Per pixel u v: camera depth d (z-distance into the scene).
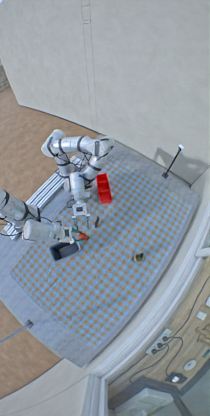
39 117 3.142
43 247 1.043
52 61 1.609
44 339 0.741
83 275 0.961
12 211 0.579
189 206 1.161
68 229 0.862
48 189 1.205
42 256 1.015
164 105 1.425
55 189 1.203
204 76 0.807
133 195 1.210
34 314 0.826
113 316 0.835
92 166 0.905
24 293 0.891
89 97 2.032
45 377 0.854
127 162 1.358
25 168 2.411
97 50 1.163
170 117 1.513
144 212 1.147
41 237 0.684
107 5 0.472
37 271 0.967
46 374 0.939
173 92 1.201
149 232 1.080
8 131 3.003
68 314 0.840
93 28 0.847
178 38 0.598
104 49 1.114
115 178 1.282
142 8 0.415
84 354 0.700
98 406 0.241
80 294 0.905
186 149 1.733
